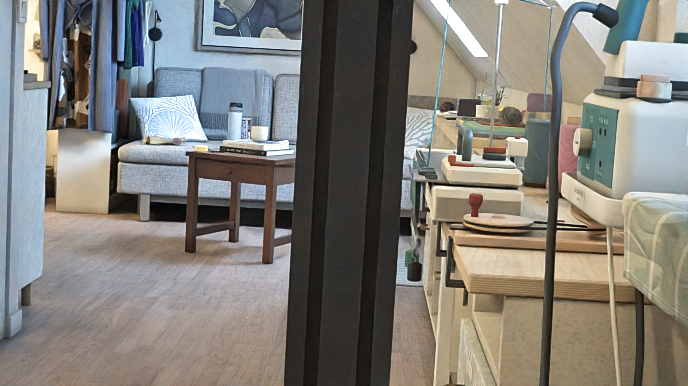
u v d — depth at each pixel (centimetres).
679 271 87.1
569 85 366.5
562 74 363.3
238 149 577.3
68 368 364.4
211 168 570.5
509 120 368.2
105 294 473.6
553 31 318.8
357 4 64.4
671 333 155.0
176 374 364.9
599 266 165.6
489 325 186.3
